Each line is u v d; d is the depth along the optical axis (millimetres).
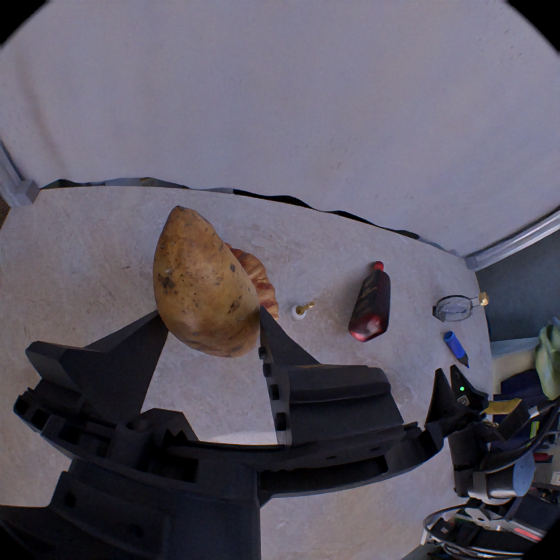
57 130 153
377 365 333
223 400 247
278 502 210
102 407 60
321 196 369
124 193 290
